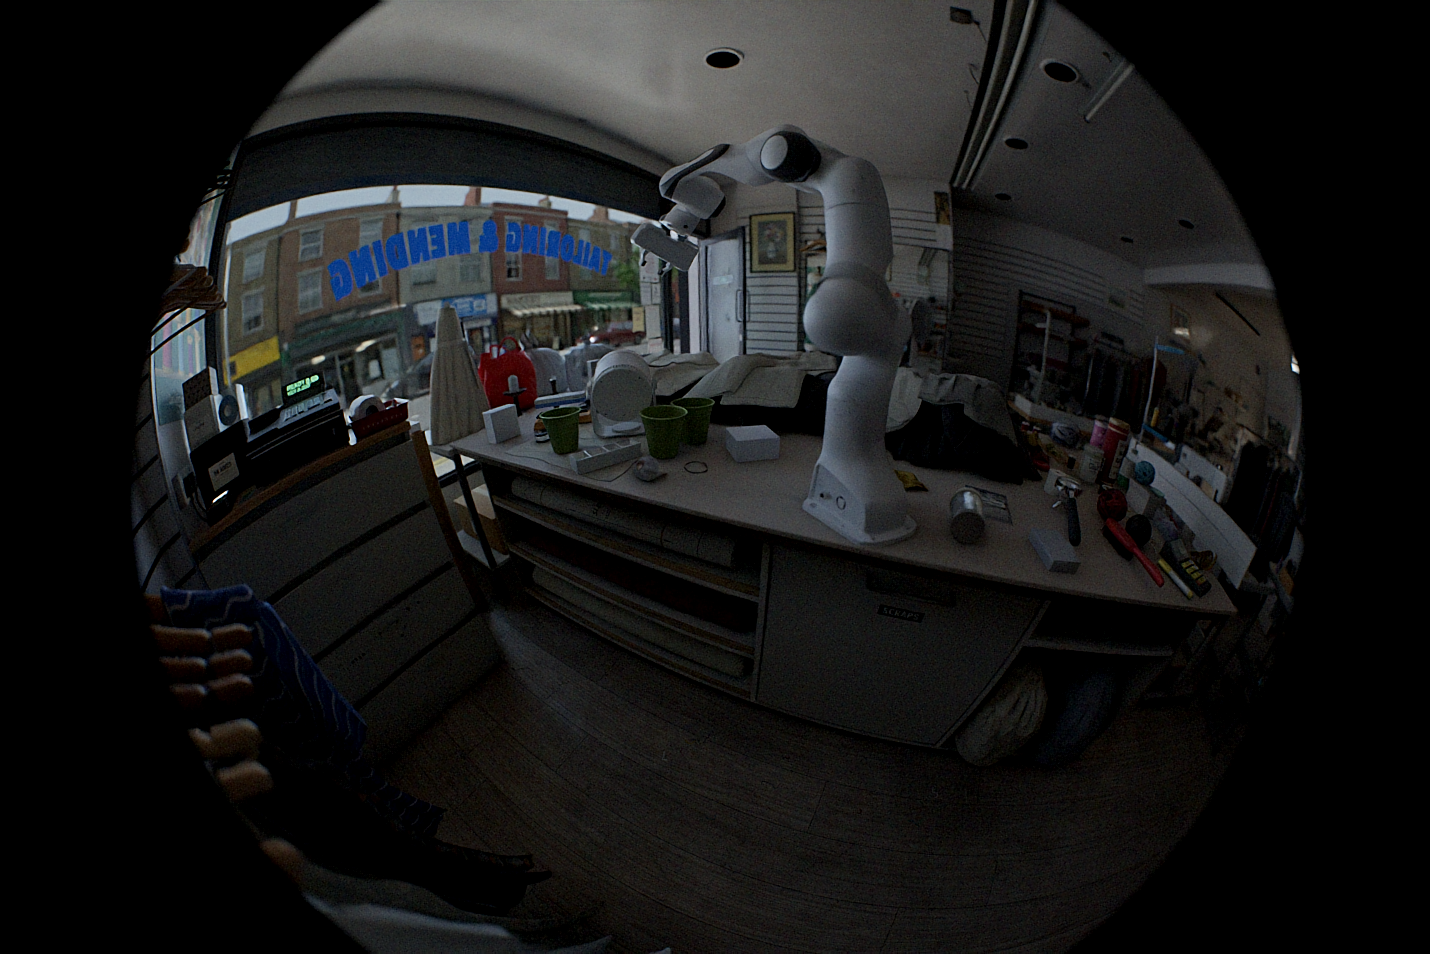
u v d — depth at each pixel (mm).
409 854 135
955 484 730
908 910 346
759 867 564
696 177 686
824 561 694
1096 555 434
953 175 1493
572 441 923
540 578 1421
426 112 680
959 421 753
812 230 3033
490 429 1023
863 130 1681
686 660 1165
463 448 1022
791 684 900
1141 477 532
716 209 753
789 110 1562
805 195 2880
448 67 494
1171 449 1070
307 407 498
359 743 213
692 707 1074
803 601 759
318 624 492
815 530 585
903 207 2526
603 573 1160
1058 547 443
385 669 685
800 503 670
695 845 631
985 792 617
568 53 768
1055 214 1833
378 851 98
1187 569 276
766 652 884
